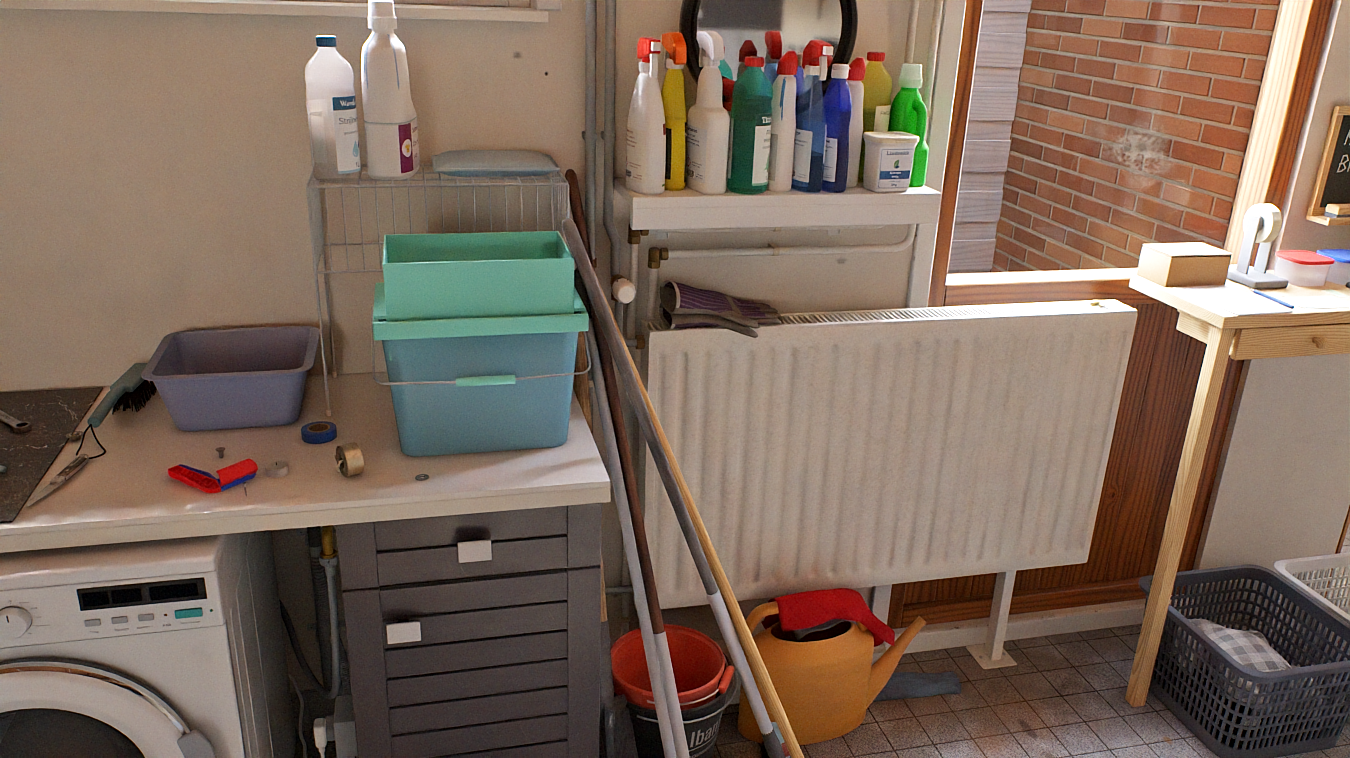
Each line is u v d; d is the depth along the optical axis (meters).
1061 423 2.611
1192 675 2.616
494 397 1.869
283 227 2.112
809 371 2.394
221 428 1.961
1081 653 2.937
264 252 2.120
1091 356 2.559
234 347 2.117
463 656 1.913
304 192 2.097
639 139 2.047
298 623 2.439
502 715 1.981
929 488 2.586
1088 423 2.641
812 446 2.460
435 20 2.040
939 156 2.385
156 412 2.027
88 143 1.973
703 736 2.360
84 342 2.100
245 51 1.980
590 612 1.944
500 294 1.803
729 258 2.367
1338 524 3.149
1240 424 2.912
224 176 2.051
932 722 2.643
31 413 1.992
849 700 2.549
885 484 2.550
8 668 1.616
